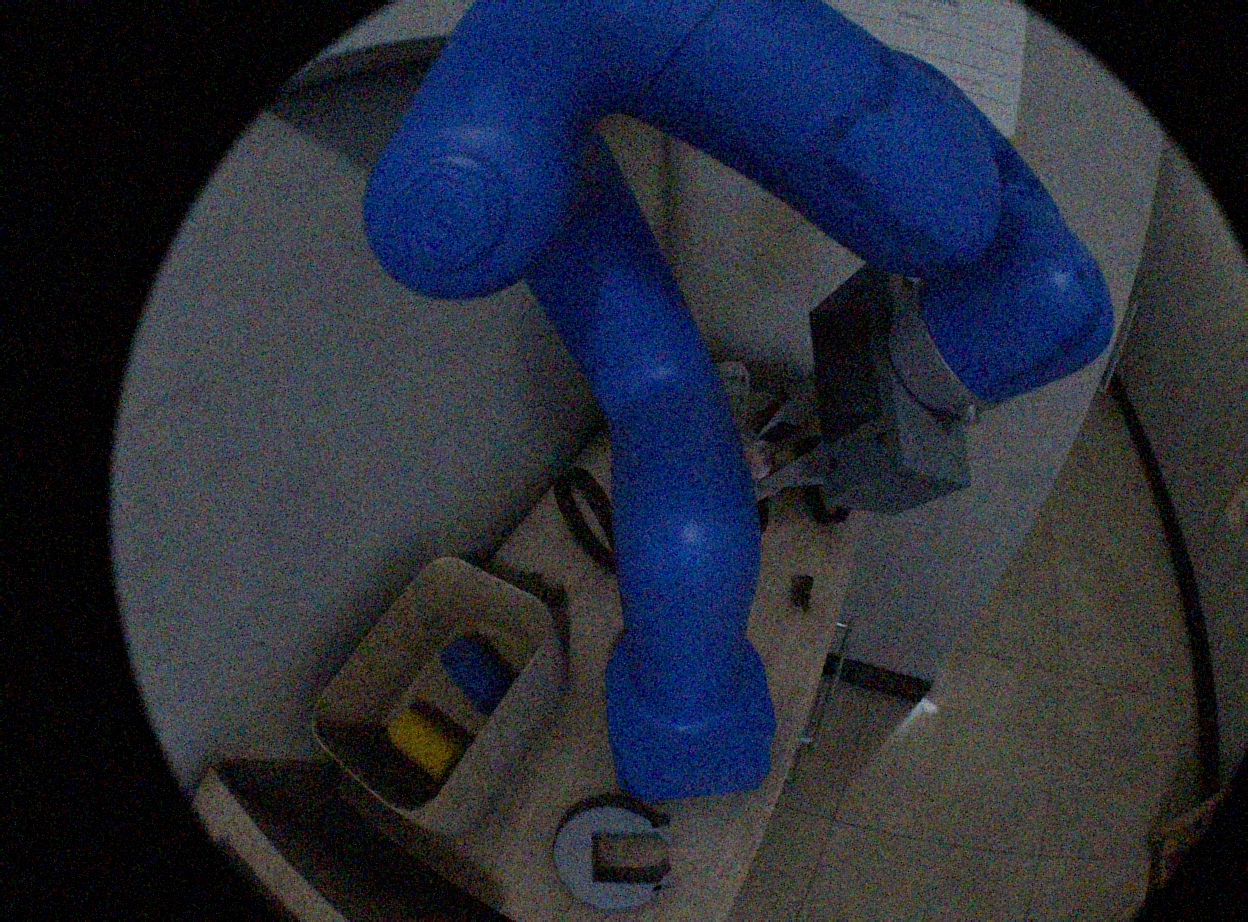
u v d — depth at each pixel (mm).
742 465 298
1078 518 1851
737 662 358
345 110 223
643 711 391
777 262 753
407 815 297
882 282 291
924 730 1266
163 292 156
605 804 404
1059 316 180
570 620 537
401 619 431
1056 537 1773
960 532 942
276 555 309
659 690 355
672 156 687
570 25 99
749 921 922
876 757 1219
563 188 145
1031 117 450
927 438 268
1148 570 1649
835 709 1321
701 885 355
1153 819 938
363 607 417
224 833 193
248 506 275
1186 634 1410
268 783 300
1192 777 994
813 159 141
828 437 305
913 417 267
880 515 992
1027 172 193
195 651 232
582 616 541
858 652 1287
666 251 797
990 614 1530
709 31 104
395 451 417
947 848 1022
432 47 212
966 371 229
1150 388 2168
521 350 550
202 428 221
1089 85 367
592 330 307
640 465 283
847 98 122
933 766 1190
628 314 302
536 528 624
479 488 553
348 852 385
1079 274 170
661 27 102
